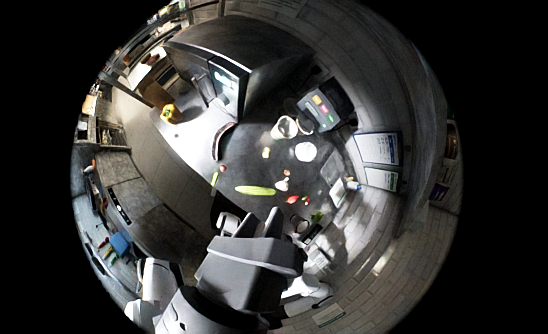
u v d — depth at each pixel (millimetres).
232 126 385
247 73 131
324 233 666
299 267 57
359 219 498
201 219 1246
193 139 357
